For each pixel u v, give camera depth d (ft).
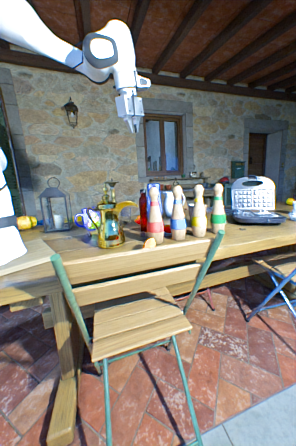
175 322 2.124
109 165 10.127
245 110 12.364
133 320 2.193
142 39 7.480
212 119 11.692
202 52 8.271
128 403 2.598
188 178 11.195
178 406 2.534
